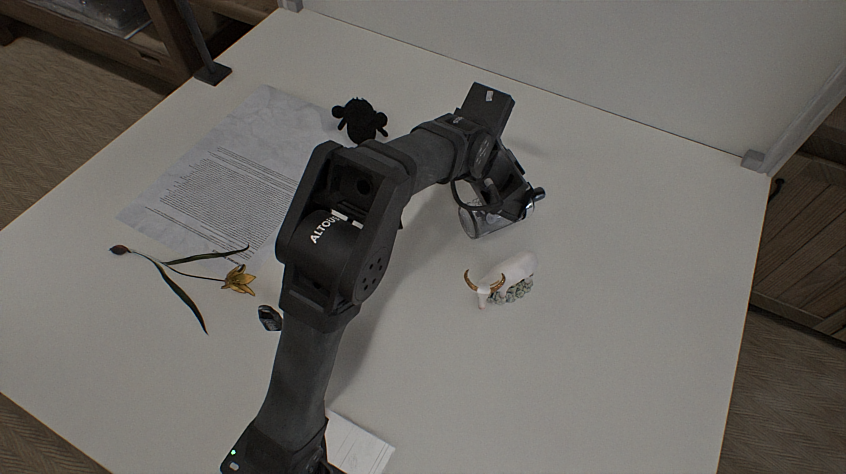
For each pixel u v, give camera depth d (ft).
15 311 2.572
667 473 2.170
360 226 2.895
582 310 2.606
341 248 1.376
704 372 2.426
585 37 3.141
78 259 2.751
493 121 2.165
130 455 2.190
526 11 3.203
